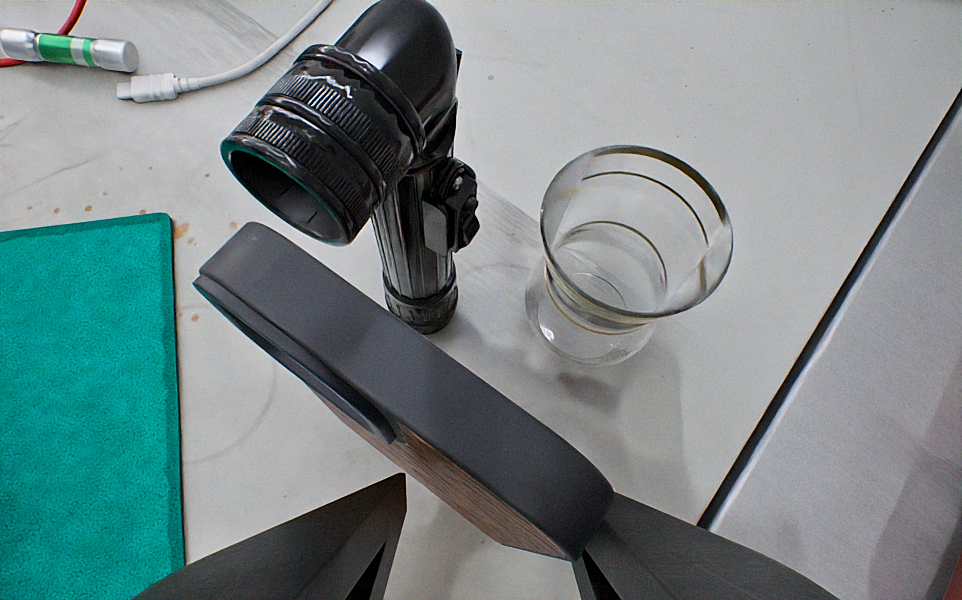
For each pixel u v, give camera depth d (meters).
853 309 0.260
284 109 0.101
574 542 0.083
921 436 0.241
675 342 0.249
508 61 0.297
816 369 0.249
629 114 0.290
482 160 0.276
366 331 0.086
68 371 0.227
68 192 0.257
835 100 0.301
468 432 0.082
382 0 0.115
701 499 0.227
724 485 0.240
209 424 0.226
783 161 0.286
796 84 0.303
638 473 0.229
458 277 0.254
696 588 0.077
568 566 0.216
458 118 0.283
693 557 0.087
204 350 0.236
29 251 0.243
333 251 0.255
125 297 0.239
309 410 0.230
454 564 0.214
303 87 0.102
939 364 0.253
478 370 0.240
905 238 0.274
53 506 0.211
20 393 0.224
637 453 0.232
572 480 0.082
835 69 0.309
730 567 0.083
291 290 0.088
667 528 0.099
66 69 0.280
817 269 0.266
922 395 0.247
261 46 0.292
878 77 0.308
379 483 0.128
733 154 0.285
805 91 0.302
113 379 0.227
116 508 0.212
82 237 0.246
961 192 0.286
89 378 0.227
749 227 0.271
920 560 0.224
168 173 0.263
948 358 0.254
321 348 0.085
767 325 0.254
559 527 0.080
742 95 0.299
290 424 0.228
